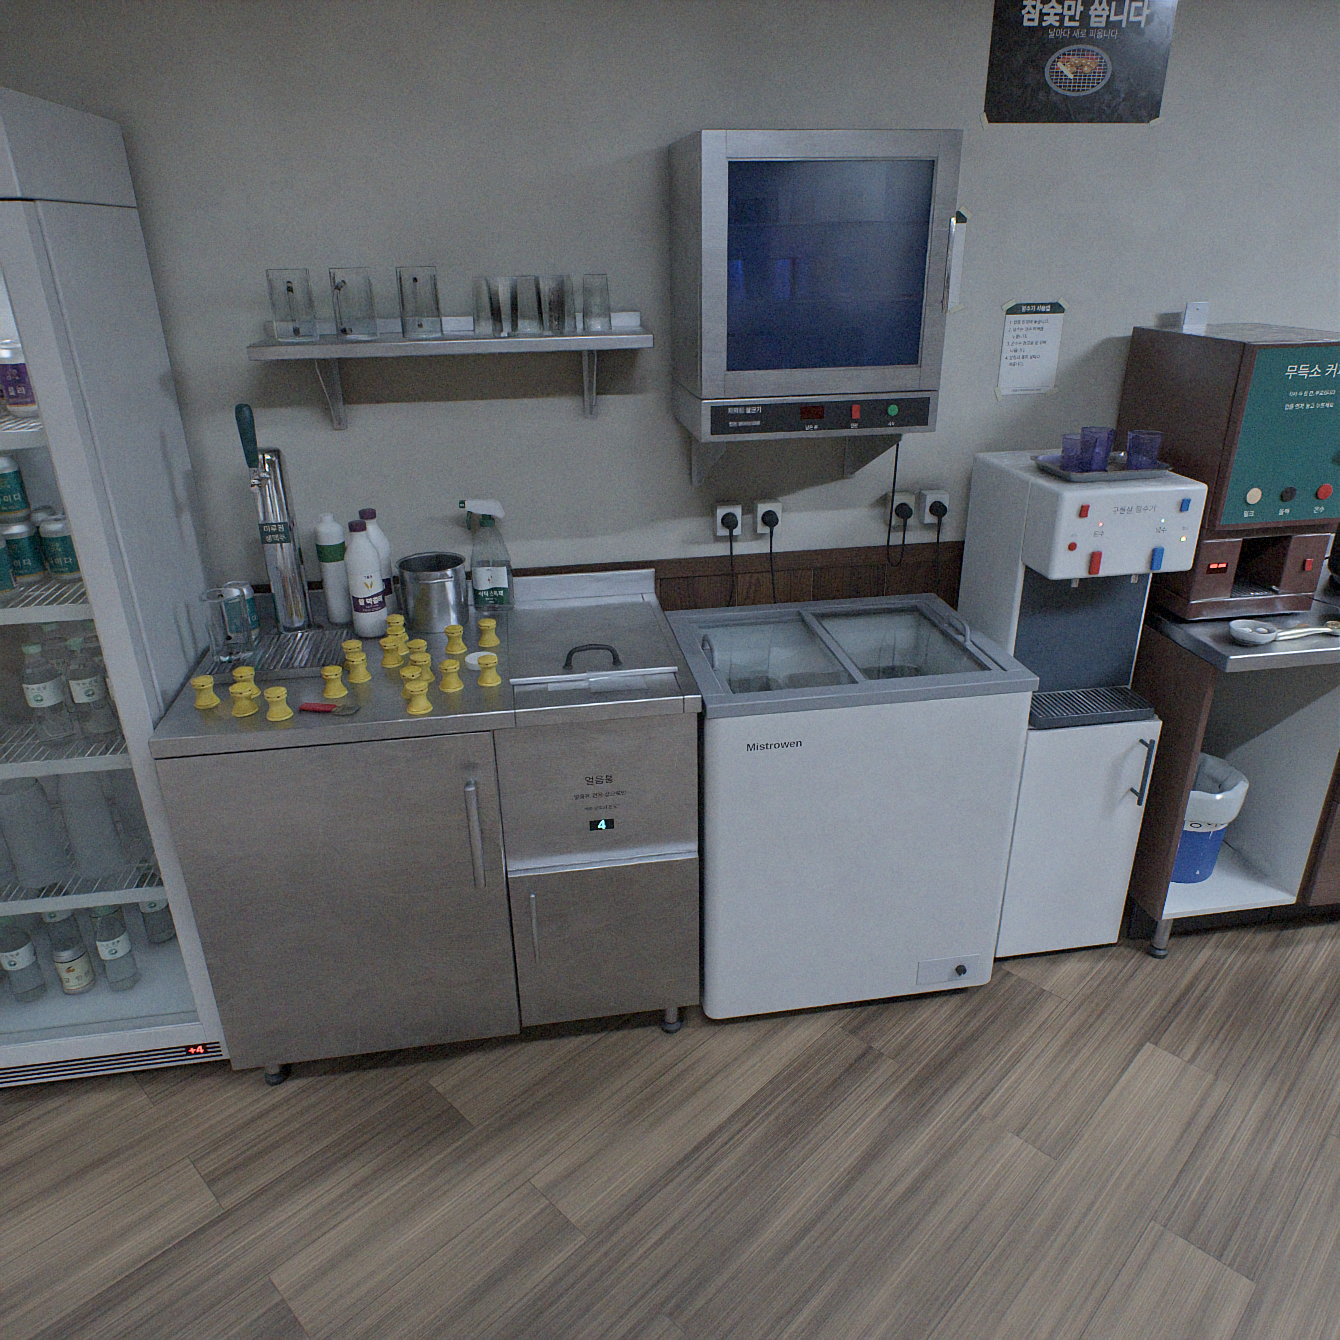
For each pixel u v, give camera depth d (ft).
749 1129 6.707
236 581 7.180
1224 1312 5.532
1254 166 7.604
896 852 7.105
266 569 7.079
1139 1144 6.554
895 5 6.785
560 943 6.907
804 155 5.975
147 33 6.187
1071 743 7.377
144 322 6.412
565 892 6.745
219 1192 6.322
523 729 6.295
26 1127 6.810
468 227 6.903
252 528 7.473
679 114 6.836
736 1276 5.764
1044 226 7.529
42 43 6.123
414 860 6.382
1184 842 8.169
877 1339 5.425
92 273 5.649
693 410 6.743
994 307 7.712
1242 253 7.858
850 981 7.519
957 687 6.639
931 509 8.130
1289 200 7.751
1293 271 7.984
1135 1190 6.241
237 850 6.152
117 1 6.100
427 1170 6.449
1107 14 7.017
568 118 6.739
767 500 7.986
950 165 6.130
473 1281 5.759
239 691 5.984
